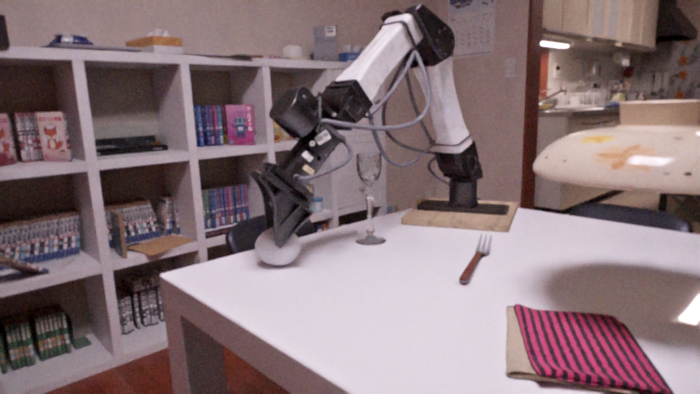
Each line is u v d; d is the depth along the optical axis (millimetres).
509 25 2964
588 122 3848
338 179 2483
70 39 1627
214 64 1935
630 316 573
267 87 2118
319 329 564
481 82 3167
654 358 480
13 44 1725
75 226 1824
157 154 1836
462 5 3176
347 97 781
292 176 758
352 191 2564
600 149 506
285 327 572
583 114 3686
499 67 3057
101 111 1938
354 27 2830
